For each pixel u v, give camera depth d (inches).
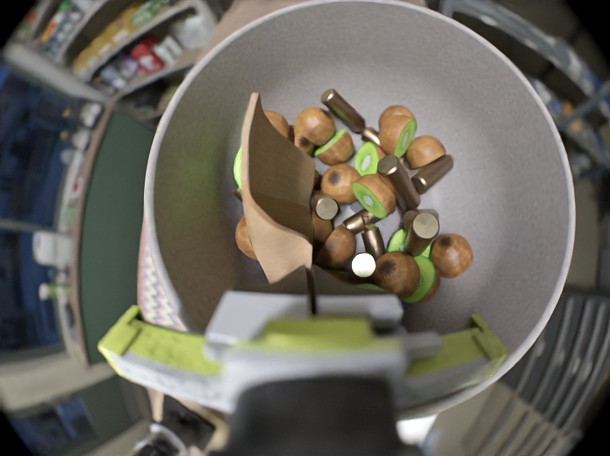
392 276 7.58
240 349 2.02
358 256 7.58
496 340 2.51
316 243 9.63
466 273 7.74
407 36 5.83
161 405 12.89
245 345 2.08
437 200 10.35
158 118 64.34
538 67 16.81
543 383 15.77
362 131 11.31
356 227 10.20
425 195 10.59
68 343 31.53
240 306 3.25
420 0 12.36
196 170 7.37
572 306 16.29
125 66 31.16
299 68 8.41
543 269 3.61
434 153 8.37
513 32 9.23
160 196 5.56
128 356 2.22
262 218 4.84
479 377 2.33
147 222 5.02
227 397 2.20
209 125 7.40
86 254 37.38
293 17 5.55
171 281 4.87
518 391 22.54
